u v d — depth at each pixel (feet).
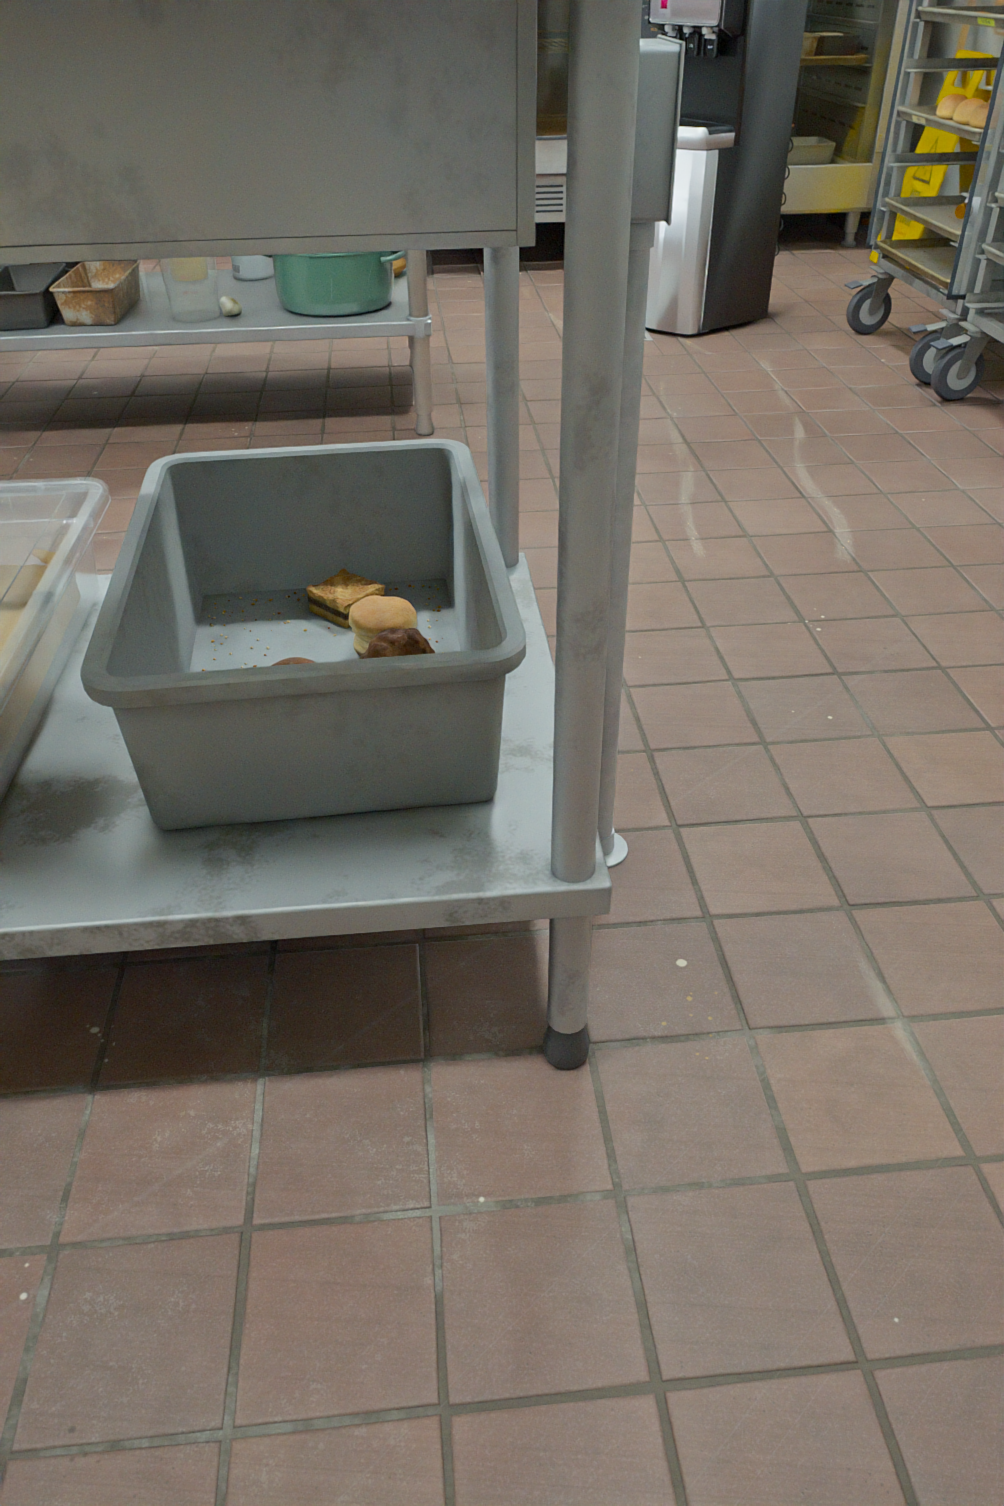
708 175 9.127
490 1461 2.554
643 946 3.868
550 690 3.767
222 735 2.971
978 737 4.867
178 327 7.457
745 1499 2.483
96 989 3.741
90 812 3.258
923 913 3.984
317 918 2.944
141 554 3.442
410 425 8.166
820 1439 2.582
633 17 1.849
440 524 4.301
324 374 9.199
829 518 6.749
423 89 2.147
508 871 3.027
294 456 4.089
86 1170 3.179
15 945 2.898
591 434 2.253
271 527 4.221
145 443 7.938
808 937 3.892
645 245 2.955
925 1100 3.340
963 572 6.150
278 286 7.662
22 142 2.136
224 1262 2.949
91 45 2.056
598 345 2.147
